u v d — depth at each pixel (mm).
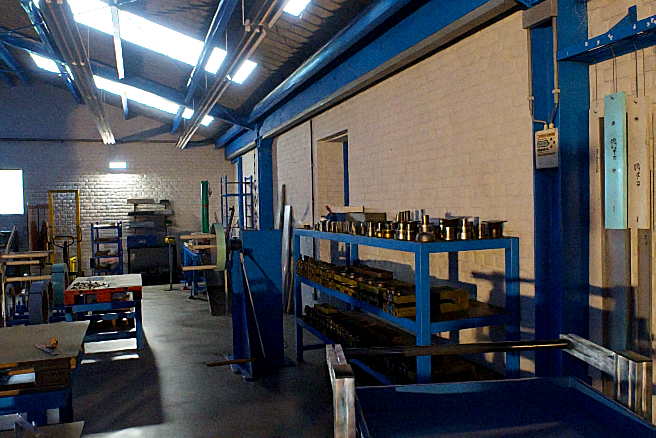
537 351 2673
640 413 1094
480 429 1172
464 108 3542
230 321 7010
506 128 3146
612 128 2268
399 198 4470
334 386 1083
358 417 1108
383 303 3177
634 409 1097
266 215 8559
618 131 2240
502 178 3198
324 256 6529
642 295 2286
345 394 1061
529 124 2958
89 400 4149
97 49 7161
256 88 7024
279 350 5145
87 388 4435
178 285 10437
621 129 2225
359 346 3586
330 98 5385
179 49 6556
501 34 3156
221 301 7741
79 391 4362
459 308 3152
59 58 7513
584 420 1198
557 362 2661
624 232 2294
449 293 3124
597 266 2475
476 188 3447
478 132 3412
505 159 3169
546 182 2675
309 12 4360
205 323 6917
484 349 1367
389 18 4096
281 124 7216
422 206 4111
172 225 11526
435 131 3901
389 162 4631
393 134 4537
